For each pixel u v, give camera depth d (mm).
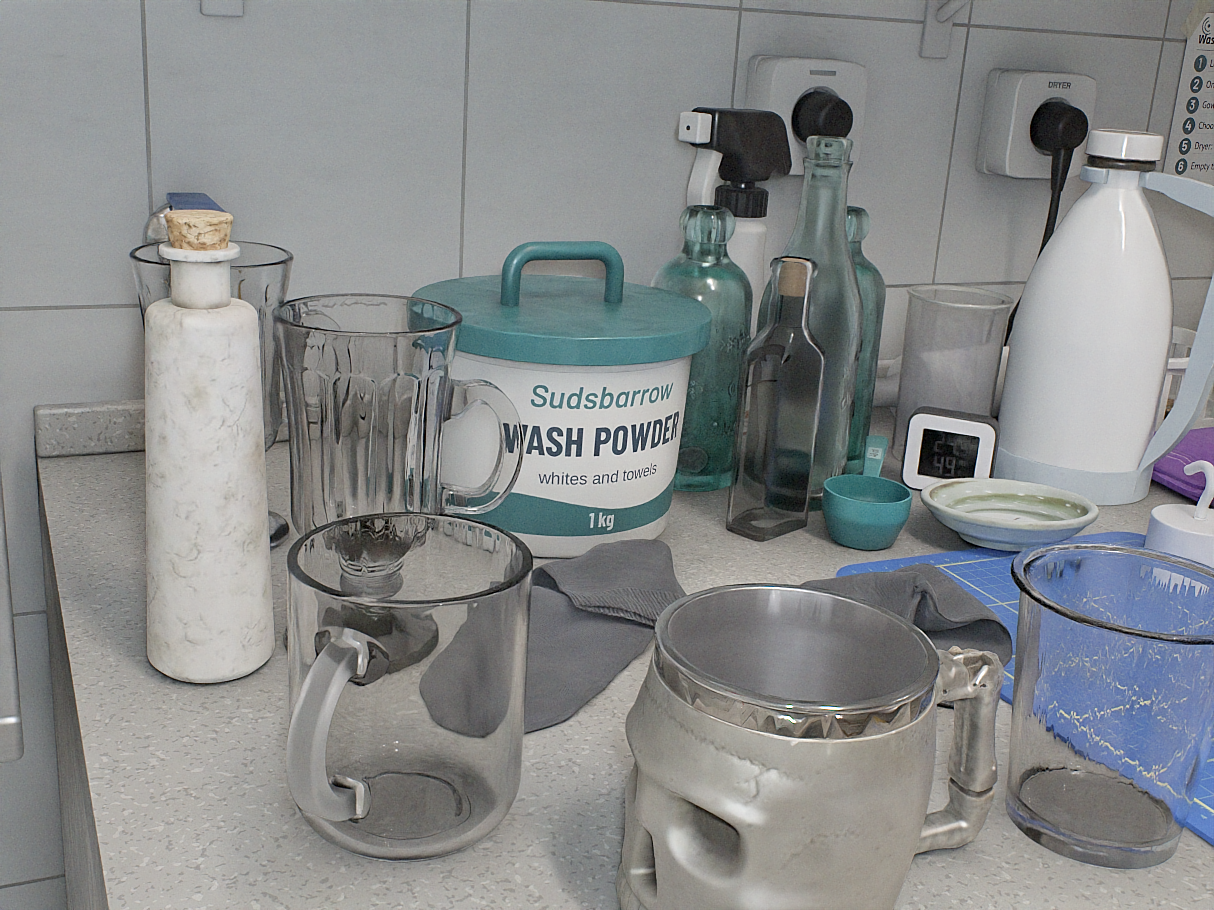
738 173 838
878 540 735
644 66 931
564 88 912
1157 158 808
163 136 817
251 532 540
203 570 532
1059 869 465
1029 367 842
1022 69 1062
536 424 673
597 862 452
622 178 950
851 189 1031
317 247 877
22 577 863
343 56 846
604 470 687
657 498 720
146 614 610
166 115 815
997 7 1035
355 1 839
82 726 514
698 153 821
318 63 842
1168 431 820
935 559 727
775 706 371
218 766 494
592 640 605
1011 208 1100
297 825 462
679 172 967
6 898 926
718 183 983
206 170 834
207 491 524
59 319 825
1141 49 1105
